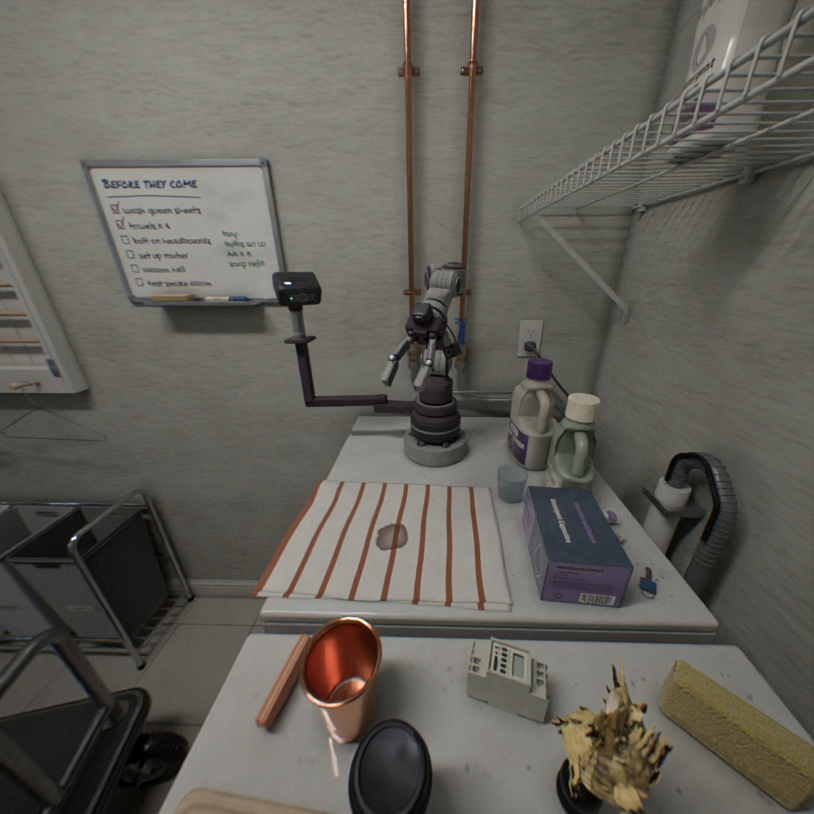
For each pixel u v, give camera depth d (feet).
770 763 0.966
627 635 1.536
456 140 2.675
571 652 1.382
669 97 2.416
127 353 3.485
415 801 0.765
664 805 0.989
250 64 2.515
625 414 2.932
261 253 3.032
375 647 1.117
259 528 4.454
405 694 1.247
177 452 3.982
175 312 3.297
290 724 1.165
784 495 1.606
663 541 2.224
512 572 1.745
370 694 1.076
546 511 1.782
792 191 1.582
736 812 0.976
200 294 3.194
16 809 2.430
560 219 2.885
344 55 2.481
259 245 3.005
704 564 1.822
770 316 1.680
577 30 2.395
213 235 2.980
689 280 2.213
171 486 4.197
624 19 2.366
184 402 3.705
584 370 3.440
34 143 2.752
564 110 2.582
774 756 0.953
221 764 1.071
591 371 3.443
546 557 1.522
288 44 2.464
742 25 1.239
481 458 2.787
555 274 3.068
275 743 1.119
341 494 2.317
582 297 3.145
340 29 2.423
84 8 2.410
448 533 1.990
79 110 2.655
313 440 3.867
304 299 2.276
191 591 4.944
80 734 2.821
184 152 2.753
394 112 2.612
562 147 2.677
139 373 3.574
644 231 2.689
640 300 2.734
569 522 1.705
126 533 3.983
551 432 2.509
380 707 1.210
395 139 2.682
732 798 1.002
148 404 3.726
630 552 1.866
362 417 3.552
